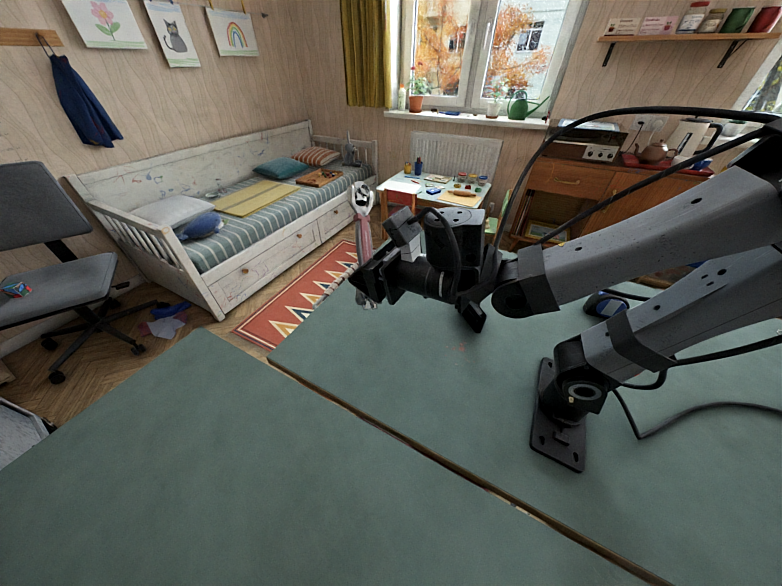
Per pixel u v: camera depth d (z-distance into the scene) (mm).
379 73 2058
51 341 1459
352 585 302
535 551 323
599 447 409
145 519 347
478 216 302
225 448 411
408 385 490
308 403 465
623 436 421
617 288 693
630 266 247
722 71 1404
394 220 345
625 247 244
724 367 514
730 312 241
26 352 1457
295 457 401
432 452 409
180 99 1780
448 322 607
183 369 517
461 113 2234
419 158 2220
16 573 309
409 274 380
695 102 1509
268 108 2349
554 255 299
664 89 1535
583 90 1696
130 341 1400
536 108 1890
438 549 325
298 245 2038
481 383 492
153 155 1748
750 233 200
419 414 449
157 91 1665
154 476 383
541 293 299
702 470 385
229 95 2038
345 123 2606
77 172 1476
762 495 361
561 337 572
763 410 450
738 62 1364
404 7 2025
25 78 1237
